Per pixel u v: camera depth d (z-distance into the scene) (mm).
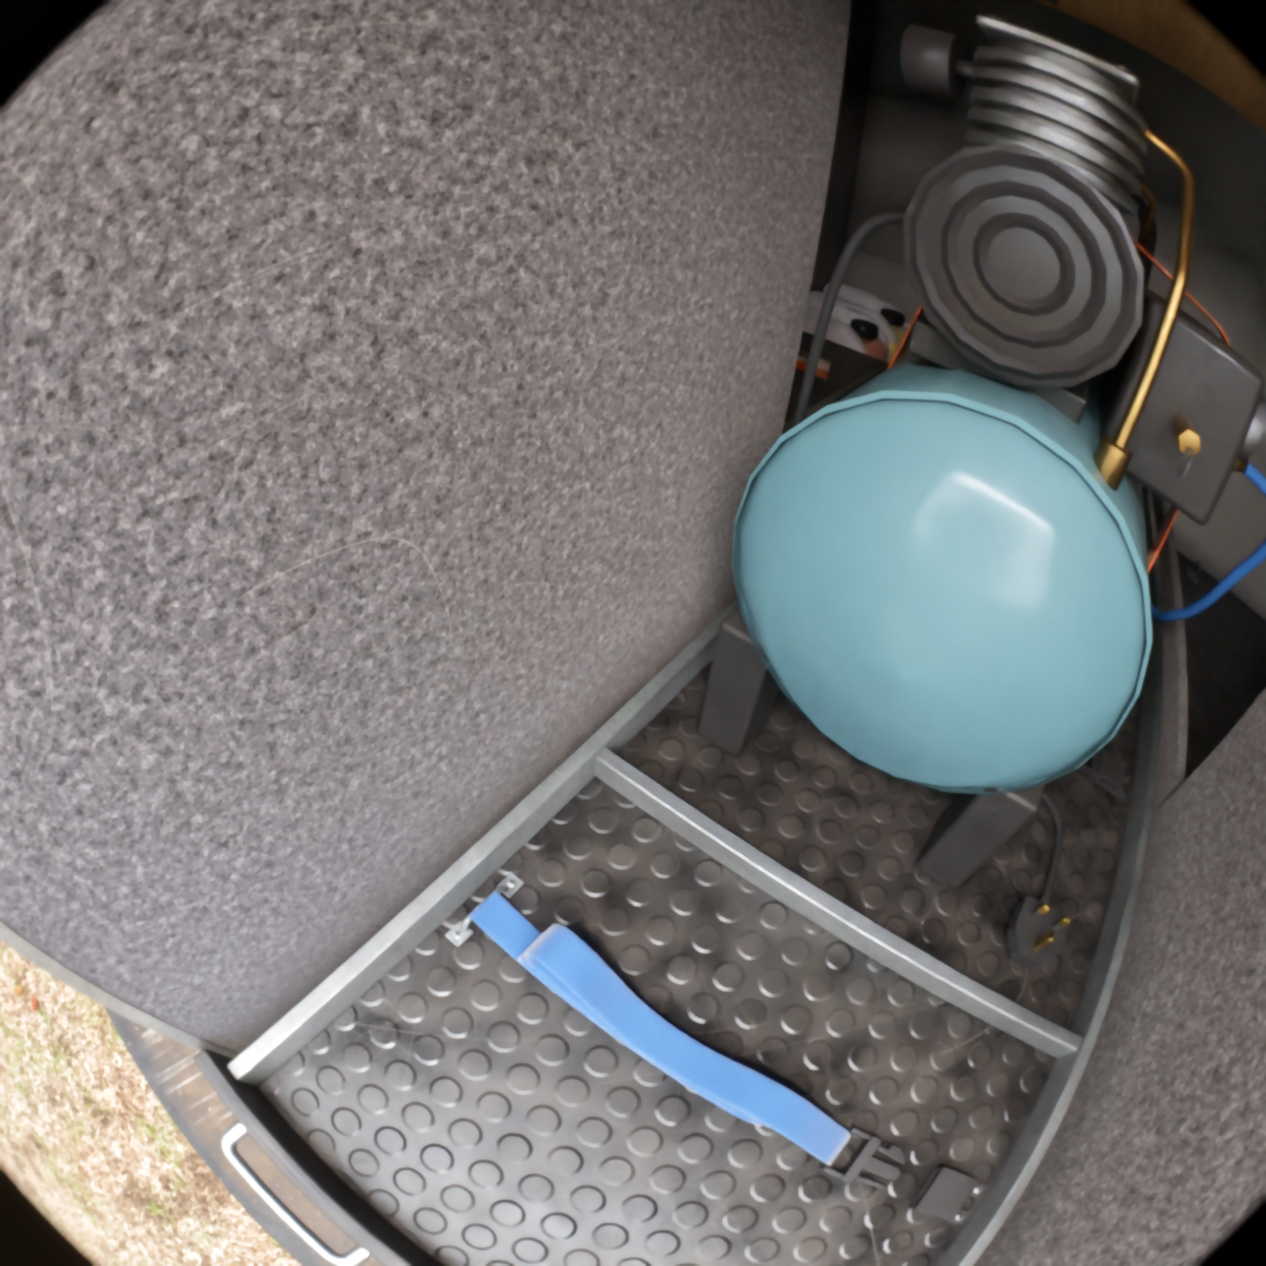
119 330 109
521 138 180
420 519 254
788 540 300
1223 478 212
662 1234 239
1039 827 449
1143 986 298
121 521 140
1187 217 148
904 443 253
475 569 300
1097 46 442
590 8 151
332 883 315
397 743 313
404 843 361
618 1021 321
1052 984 350
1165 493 243
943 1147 272
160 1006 217
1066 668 234
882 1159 271
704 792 464
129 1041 373
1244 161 369
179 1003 231
